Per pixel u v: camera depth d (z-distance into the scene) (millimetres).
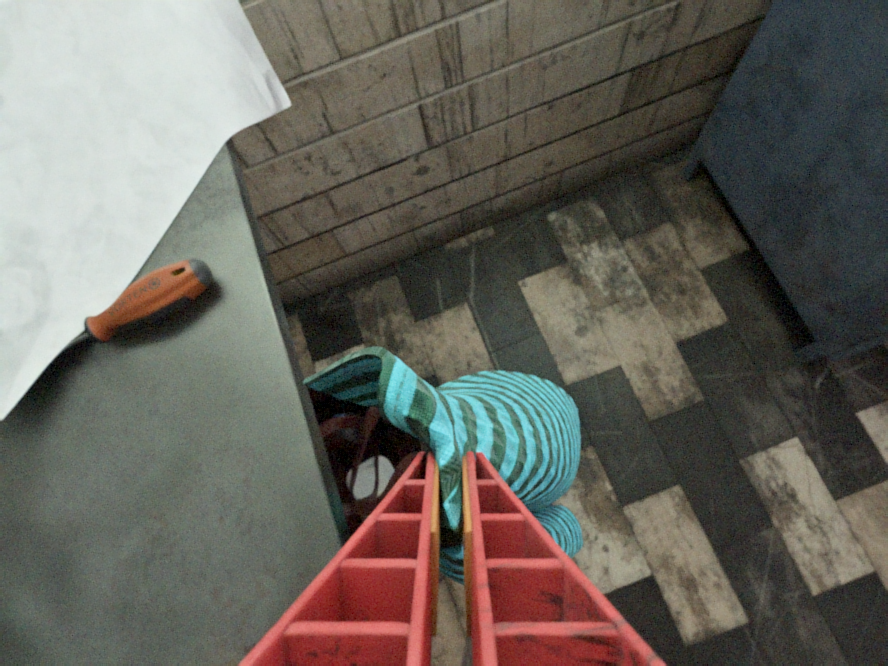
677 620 1163
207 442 308
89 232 357
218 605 281
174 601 284
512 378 299
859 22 811
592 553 1219
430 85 916
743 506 1214
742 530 1200
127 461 309
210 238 347
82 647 283
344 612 88
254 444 304
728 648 1138
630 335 1353
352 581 87
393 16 766
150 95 384
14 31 411
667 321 1353
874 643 1113
